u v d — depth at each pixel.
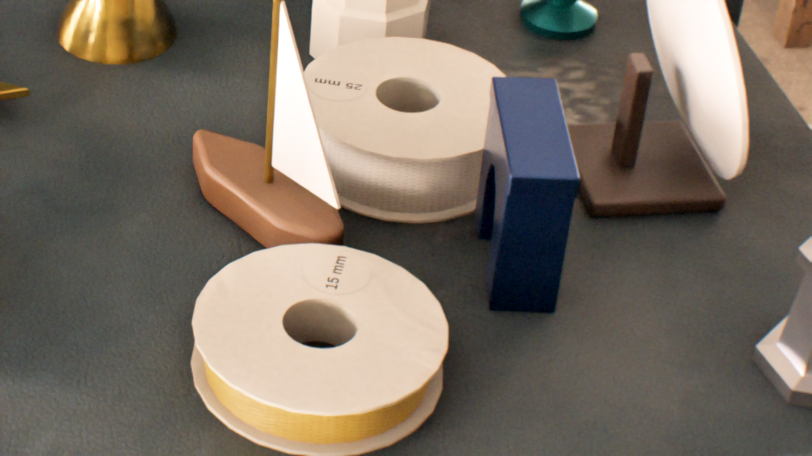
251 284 0.575
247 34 0.737
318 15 0.711
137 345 0.576
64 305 0.592
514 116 0.587
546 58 0.726
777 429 0.550
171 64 0.717
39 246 0.618
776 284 0.608
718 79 0.592
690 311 0.595
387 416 0.540
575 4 0.744
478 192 0.628
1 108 0.689
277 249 0.590
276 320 0.560
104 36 0.715
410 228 0.630
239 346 0.550
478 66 0.667
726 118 0.597
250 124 0.683
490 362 0.573
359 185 0.634
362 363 0.544
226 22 0.745
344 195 0.641
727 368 0.572
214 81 0.707
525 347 0.579
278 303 0.567
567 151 0.571
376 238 0.625
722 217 0.639
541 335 0.584
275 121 0.609
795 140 0.680
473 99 0.648
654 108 0.697
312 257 0.587
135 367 0.568
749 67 0.723
